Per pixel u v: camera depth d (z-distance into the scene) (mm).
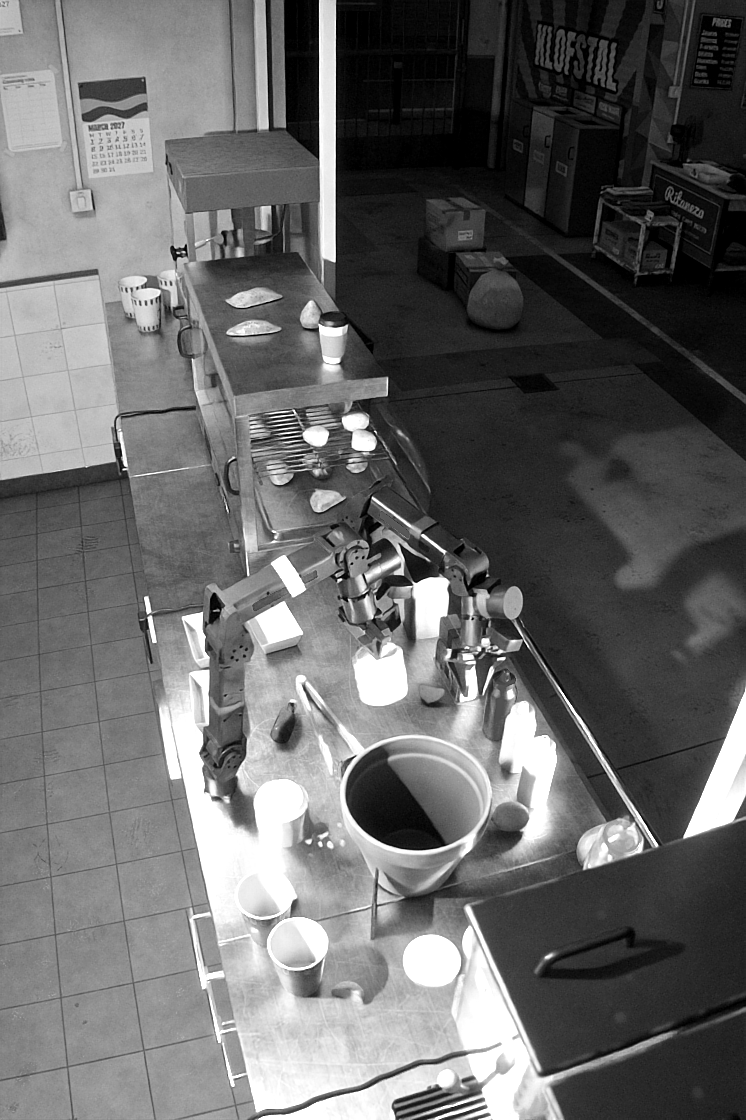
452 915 1500
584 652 3364
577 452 4521
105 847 2629
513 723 1682
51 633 3374
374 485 1787
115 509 4036
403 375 5150
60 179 3336
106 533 3890
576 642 3407
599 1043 783
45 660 3257
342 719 1857
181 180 2526
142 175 3430
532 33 8058
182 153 2719
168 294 3497
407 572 1995
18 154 3226
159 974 2310
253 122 3380
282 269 2476
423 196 8232
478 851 1607
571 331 5746
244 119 3363
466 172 9055
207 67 3249
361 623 1622
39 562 3718
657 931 877
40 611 3472
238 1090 2067
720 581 3720
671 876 930
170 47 3162
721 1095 738
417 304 6023
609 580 3709
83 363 3833
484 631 1692
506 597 1639
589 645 3395
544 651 3366
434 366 5256
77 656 3280
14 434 3926
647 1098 739
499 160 9138
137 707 3091
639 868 939
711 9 6063
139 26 3080
